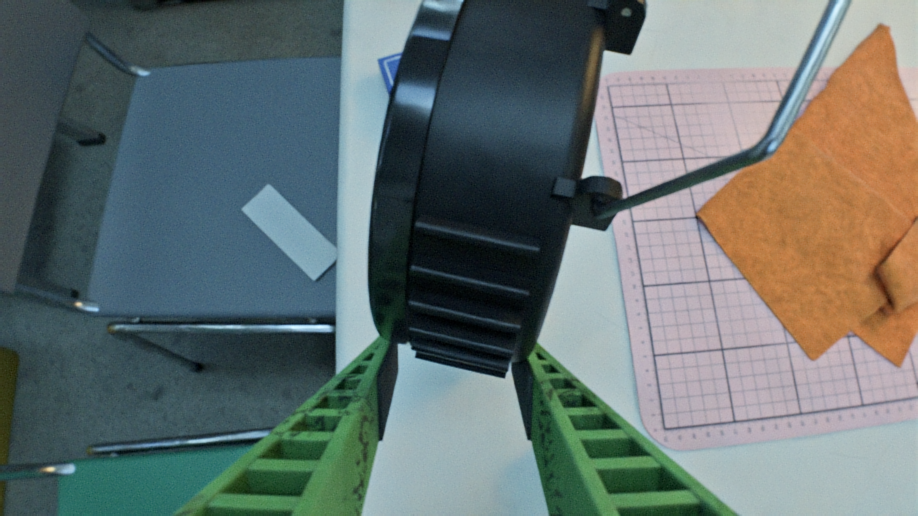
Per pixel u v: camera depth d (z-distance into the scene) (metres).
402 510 0.335
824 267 0.366
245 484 0.072
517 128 0.090
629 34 0.105
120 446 0.646
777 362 0.355
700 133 0.412
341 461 0.079
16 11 0.575
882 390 0.346
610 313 0.372
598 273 0.381
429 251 0.097
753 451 0.339
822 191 0.375
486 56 0.093
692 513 0.064
